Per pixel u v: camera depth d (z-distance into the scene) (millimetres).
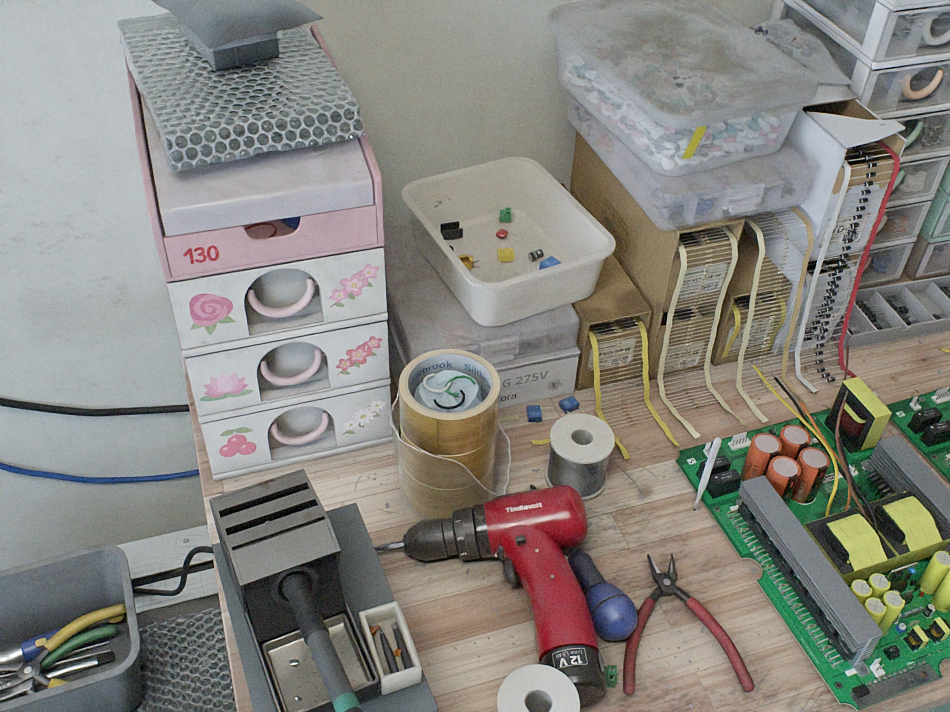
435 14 1033
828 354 1141
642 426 1045
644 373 1059
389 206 1180
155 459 1336
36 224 1047
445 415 848
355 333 899
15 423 1218
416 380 906
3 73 932
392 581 892
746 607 885
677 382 1097
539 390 1057
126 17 934
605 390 1084
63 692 870
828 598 836
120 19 933
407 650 714
